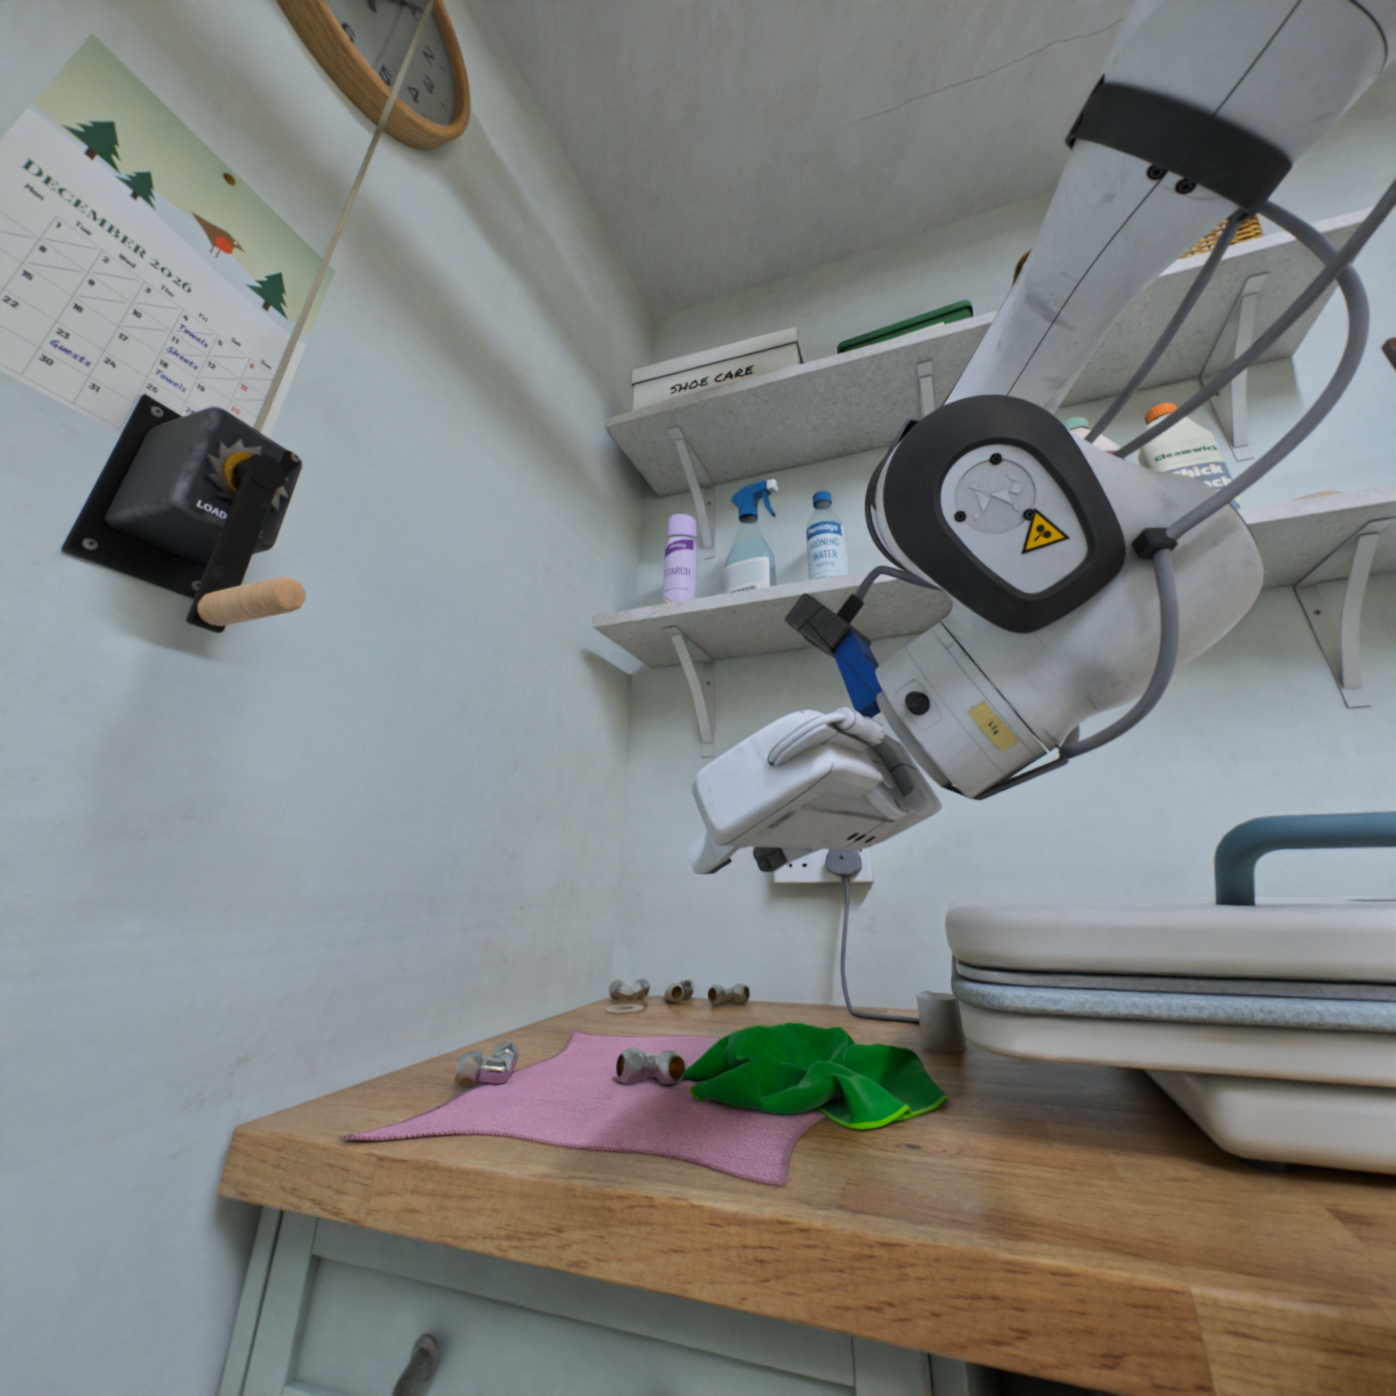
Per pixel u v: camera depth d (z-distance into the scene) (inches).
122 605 16.84
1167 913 15.59
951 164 48.40
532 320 39.46
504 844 29.93
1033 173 49.07
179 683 17.86
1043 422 10.23
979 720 11.27
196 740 18.06
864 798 12.71
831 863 33.29
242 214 21.78
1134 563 10.46
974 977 17.12
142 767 16.75
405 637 25.98
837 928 34.22
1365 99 43.65
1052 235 12.91
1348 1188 13.09
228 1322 16.78
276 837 19.82
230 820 18.62
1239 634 33.20
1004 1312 10.63
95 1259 14.52
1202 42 9.25
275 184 23.21
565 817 35.06
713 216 52.02
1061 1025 15.42
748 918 36.03
